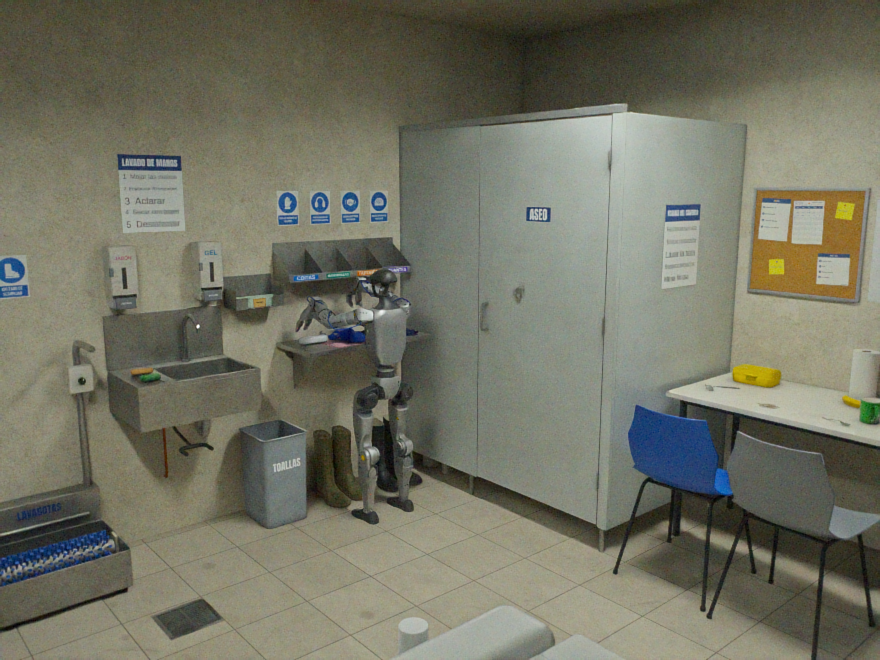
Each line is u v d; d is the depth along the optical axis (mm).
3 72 3195
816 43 3686
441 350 4458
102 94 3453
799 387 3839
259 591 3354
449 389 4444
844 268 3694
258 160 3981
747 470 2960
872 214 3585
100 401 3633
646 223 3544
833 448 3848
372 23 4309
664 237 3646
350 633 3038
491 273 4066
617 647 2946
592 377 3626
